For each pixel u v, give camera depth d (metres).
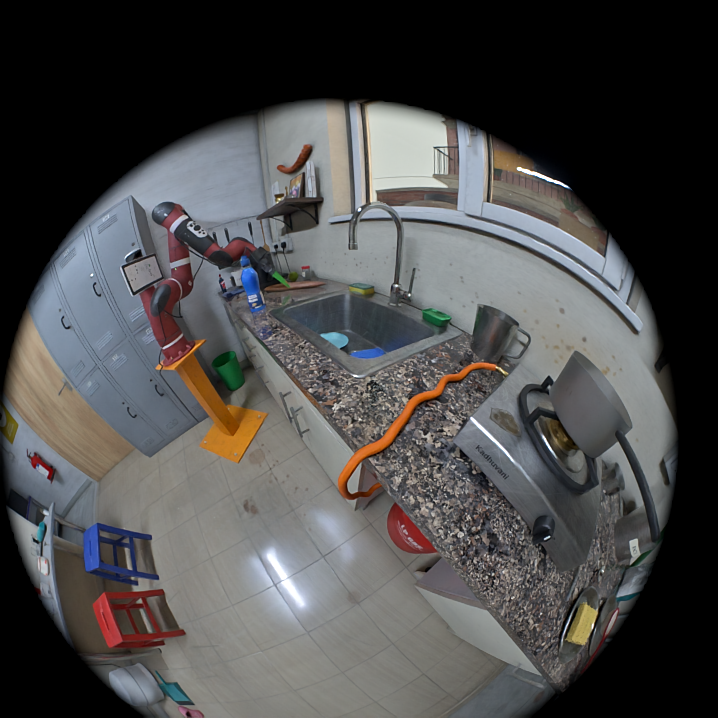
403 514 0.601
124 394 0.800
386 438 0.257
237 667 0.472
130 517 0.926
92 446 0.886
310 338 0.447
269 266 0.638
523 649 0.080
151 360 0.832
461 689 0.305
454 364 0.381
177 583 0.725
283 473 1.143
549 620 0.085
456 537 0.196
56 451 0.503
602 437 0.094
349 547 0.898
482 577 0.161
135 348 0.701
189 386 0.897
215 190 0.414
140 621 0.473
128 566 0.701
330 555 0.879
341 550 0.891
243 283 0.526
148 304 0.456
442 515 0.213
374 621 0.672
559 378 0.157
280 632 0.640
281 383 0.764
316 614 0.705
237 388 1.600
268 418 1.390
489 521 0.200
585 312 0.132
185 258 0.473
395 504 0.754
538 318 0.264
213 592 0.733
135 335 0.653
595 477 0.109
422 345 0.419
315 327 0.728
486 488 0.225
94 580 0.436
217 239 0.773
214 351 1.464
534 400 0.236
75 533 0.665
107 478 1.111
